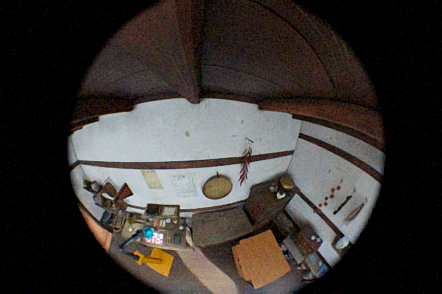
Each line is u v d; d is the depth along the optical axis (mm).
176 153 708
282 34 52
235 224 980
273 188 1037
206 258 776
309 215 770
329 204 513
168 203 907
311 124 913
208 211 1201
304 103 330
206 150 786
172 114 580
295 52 83
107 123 326
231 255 876
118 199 384
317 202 715
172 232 772
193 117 643
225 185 972
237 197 1237
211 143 774
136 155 573
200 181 903
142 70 137
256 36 77
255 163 1042
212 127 722
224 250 978
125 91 214
